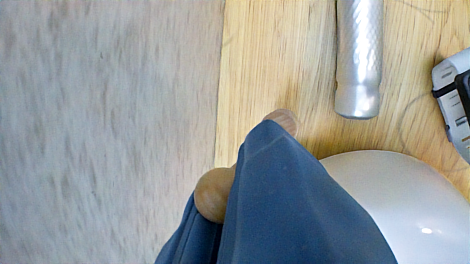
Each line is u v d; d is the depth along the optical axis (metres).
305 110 0.176
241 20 0.176
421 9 0.128
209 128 0.197
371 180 0.116
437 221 0.086
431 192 0.099
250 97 0.189
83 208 0.088
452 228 0.084
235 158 0.206
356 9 0.120
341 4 0.127
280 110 0.135
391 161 0.136
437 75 0.127
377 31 0.121
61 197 0.077
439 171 0.143
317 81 0.168
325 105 0.170
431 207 0.090
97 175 0.094
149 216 0.135
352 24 0.124
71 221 0.082
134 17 0.097
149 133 0.125
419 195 0.097
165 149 0.142
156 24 0.112
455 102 0.130
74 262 0.084
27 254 0.063
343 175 0.133
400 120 0.153
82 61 0.077
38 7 0.056
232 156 0.207
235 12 0.175
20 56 0.055
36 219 0.067
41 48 0.061
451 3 0.118
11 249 0.057
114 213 0.106
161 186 0.143
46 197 0.071
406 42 0.139
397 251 0.091
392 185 0.107
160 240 0.150
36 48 0.059
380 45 0.125
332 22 0.154
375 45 0.123
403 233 0.088
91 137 0.088
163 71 0.126
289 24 0.164
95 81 0.085
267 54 0.176
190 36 0.144
